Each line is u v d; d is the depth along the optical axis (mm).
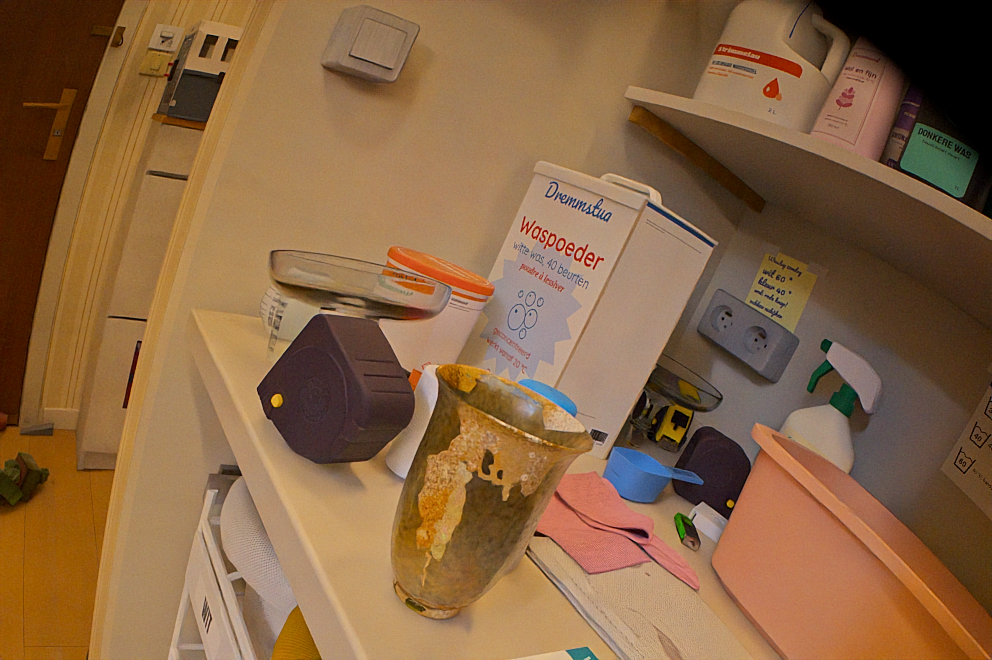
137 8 1176
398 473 478
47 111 1327
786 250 711
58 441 2016
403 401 406
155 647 974
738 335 764
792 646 495
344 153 582
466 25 496
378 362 405
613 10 498
